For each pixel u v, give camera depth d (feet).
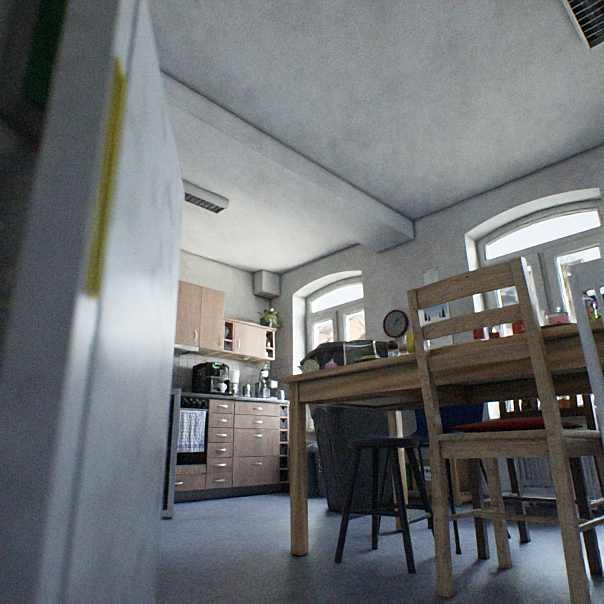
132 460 1.540
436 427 4.935
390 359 5.638
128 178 1.386
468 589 4.617
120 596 1.424
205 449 13.994
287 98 9.999
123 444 1.411
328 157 12.034
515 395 7.126
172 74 9.309
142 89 1.543
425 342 5.191
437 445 4.882
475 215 13.866
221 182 13.055
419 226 15.247
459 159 12.221
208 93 9.818
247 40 8.573
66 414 0.933
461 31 8.472
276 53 8.865
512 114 10.607
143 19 1.530
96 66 1.171
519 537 7.235
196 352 16.375
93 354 1.111
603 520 4.403
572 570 3.726
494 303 13.584
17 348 0.935
